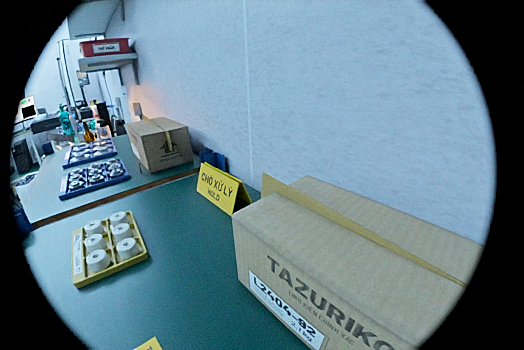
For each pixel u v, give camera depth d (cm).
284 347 17.4
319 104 27.4
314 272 13.7
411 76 18.3
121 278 24.4
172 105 70.5
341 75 23.8
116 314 20.1
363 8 19.3
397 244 15.4
